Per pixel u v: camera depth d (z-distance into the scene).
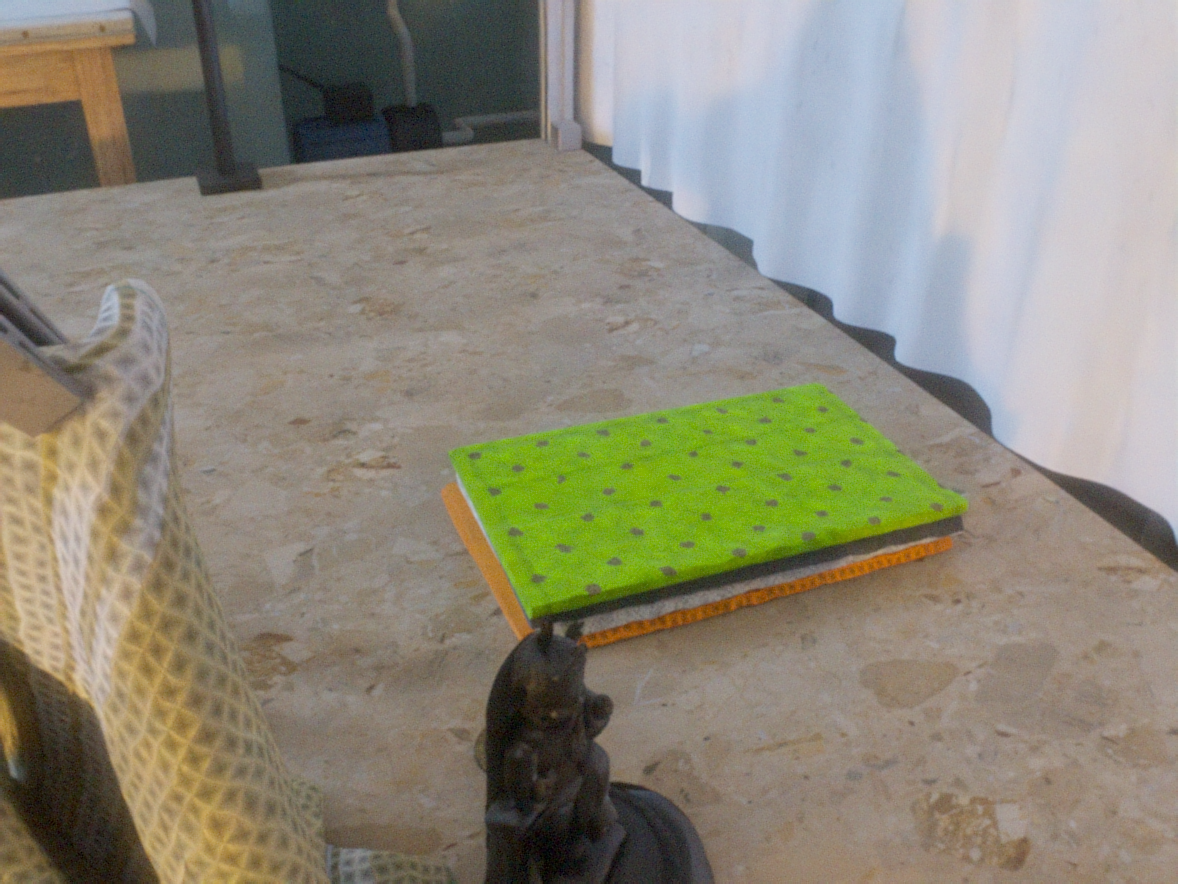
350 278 0.847
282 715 0.443
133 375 0.220
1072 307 0.572
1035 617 0.501
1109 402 0.579
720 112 0.910
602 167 1.109
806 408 0.616
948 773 0.419
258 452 0.622
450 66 2.460
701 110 0.919
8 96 1.239
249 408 0.666
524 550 0.498
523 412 0.665
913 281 0.701
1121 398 0.574
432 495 0.585
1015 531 0.560
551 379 0.703
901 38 0.673
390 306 0.801
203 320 0.778
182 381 0.697
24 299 0.211
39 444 0.219
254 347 0.740
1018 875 0.378
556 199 1.018
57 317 0.782
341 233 0.935
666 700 0.454
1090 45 0.521
